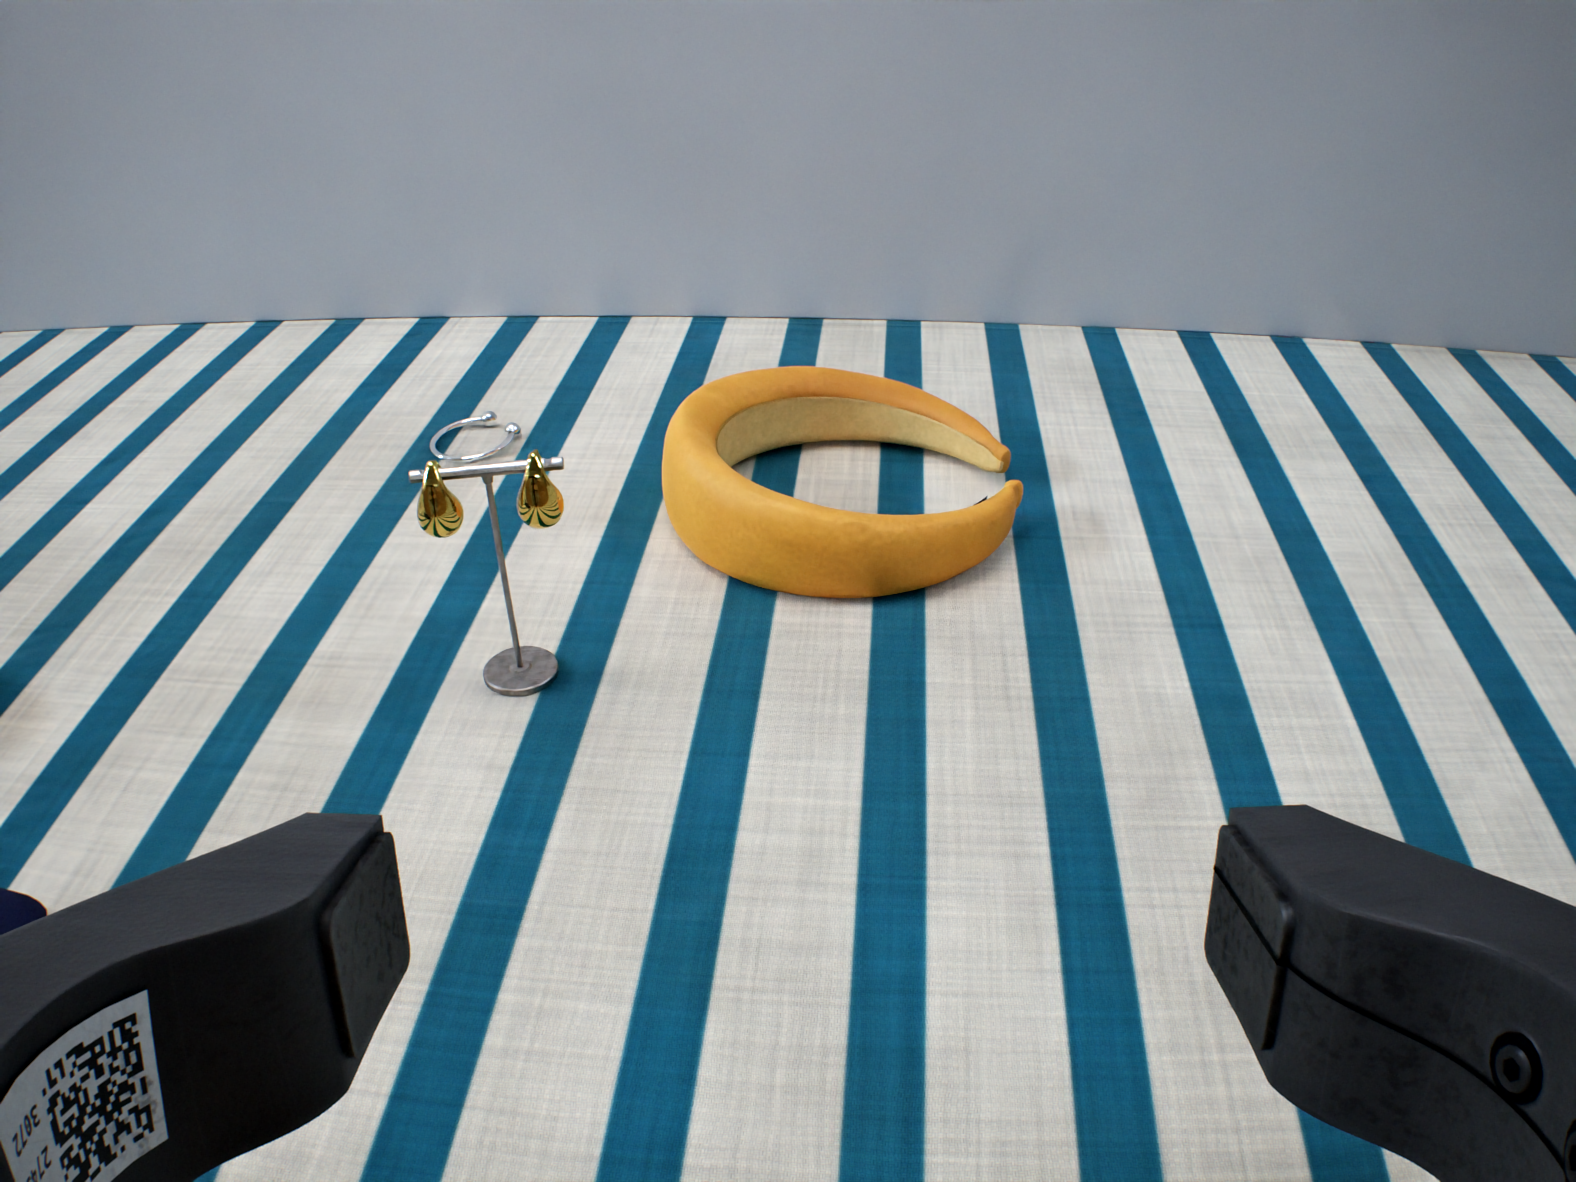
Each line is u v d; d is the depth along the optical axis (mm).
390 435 661
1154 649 491
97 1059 82
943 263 766
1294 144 702
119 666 484
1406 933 91
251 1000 94
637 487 607
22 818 406
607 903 381
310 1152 302
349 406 694
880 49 693
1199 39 673
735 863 396
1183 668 480
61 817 407
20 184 767
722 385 595
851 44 693
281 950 96
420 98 726
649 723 456
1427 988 90
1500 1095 84
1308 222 728
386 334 788
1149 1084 321
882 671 481
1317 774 425
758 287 784
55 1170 75
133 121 740
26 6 696
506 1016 344
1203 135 705
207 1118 93
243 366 752
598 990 352
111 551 563
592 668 484
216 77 722
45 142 749
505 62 711
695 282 785
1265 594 523
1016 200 739
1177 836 402
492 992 351
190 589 534
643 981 355
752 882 389
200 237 785
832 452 636
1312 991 99
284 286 803
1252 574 536
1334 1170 293
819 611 516
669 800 421
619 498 598
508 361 743
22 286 812
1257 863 109
